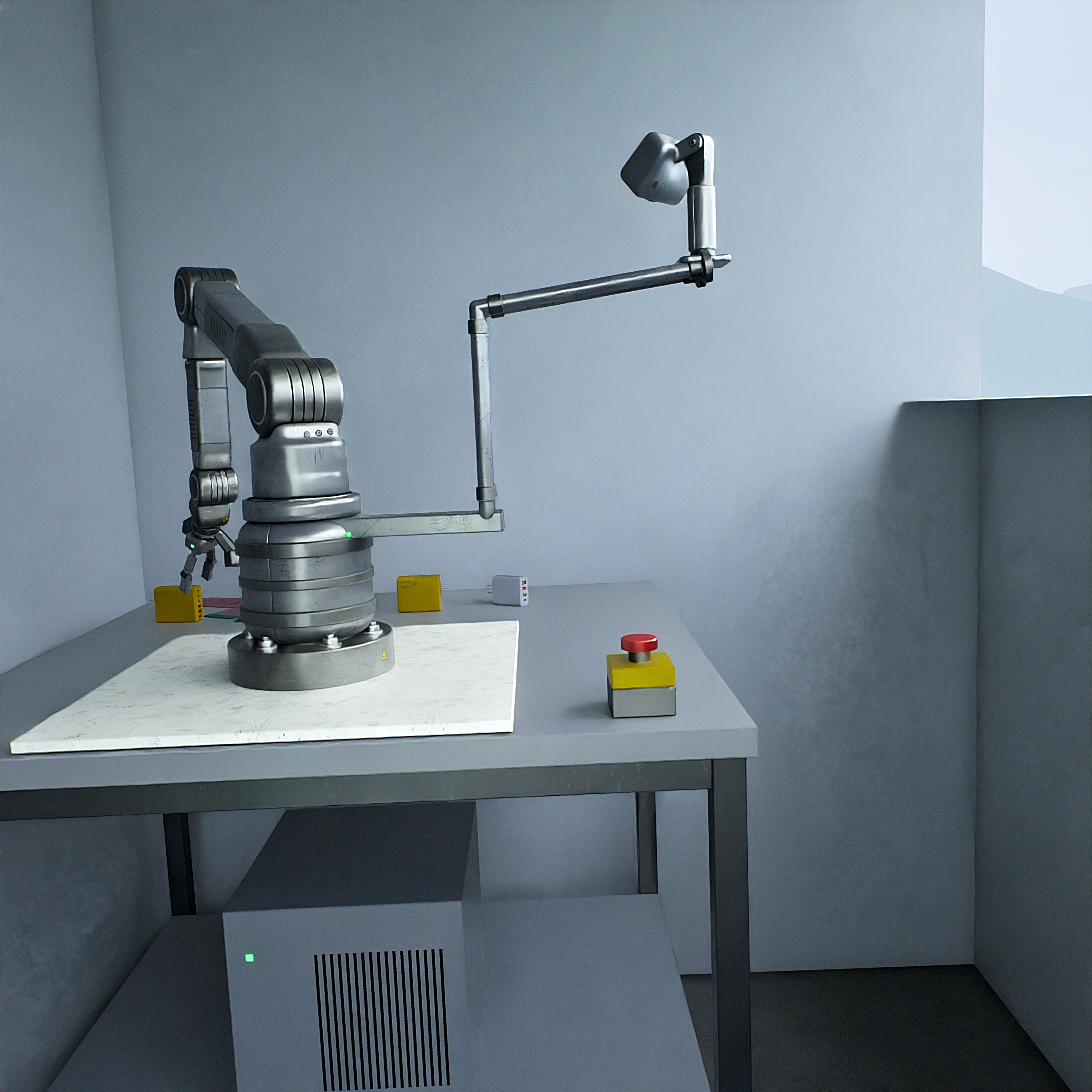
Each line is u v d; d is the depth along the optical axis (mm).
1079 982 1687
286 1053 1329
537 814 2092
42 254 1679
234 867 2109
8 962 1493
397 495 2012
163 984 1727
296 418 1219
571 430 1995
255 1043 1327
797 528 2017
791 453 1999
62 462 1718
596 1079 1435
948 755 2073
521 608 1725
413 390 1986
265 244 1953
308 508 1205
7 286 1566
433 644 1415
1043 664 1768
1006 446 1878
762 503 2011
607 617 1620
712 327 1969
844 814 2090
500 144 1929
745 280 1958
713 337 1972
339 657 1208
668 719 1075
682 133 1925
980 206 1939
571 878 2109
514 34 1904
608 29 1902
